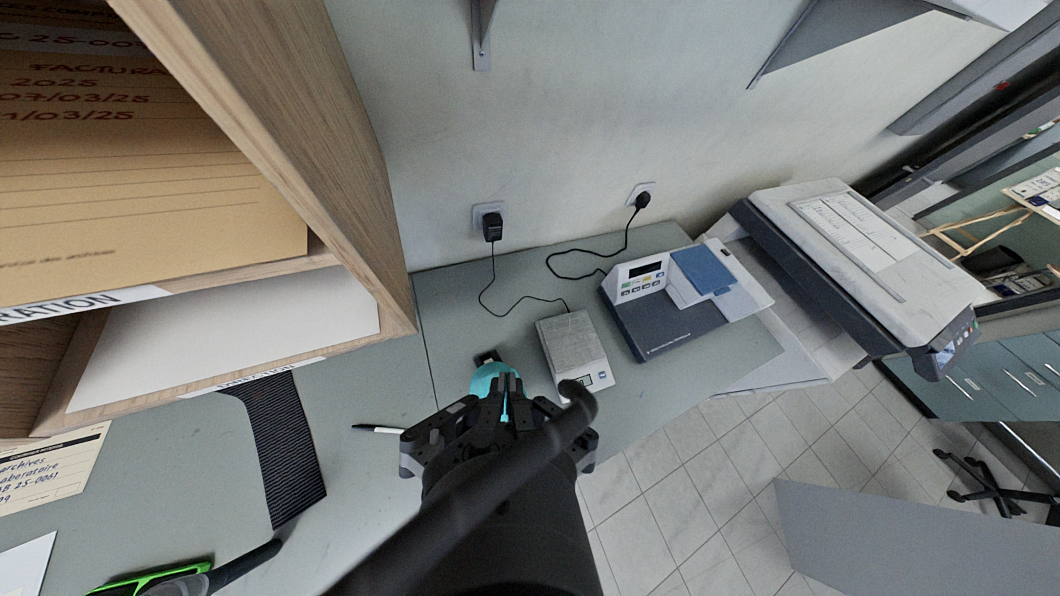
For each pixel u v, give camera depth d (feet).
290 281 0.859
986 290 9.724
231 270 0.418
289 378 1.601
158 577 1.097
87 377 0.634
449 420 0.522
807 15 1.553
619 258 2.735
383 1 0.887
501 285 2.269
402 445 0.449
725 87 1.810
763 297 2.149
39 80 0.508
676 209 3.161
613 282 2.142
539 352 2.017
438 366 1.816
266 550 1.164
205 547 1.201
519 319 2.131
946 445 5.709
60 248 0.360
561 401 1.823
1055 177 7.929
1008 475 5.621
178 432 1.383
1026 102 4.921
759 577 3.825
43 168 0.416
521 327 2.097
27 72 0.512
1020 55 2.732
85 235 0.376
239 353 0.725
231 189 0.464
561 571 0.228
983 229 10.351
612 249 2.785
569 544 0.259
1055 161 8.878
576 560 0.249
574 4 1.095
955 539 2.739
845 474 4.906
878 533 3.251
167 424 1.391
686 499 4.165
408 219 1.715
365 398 1.631
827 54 1.922
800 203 2.737
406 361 1.792
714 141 2.292
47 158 0.426
